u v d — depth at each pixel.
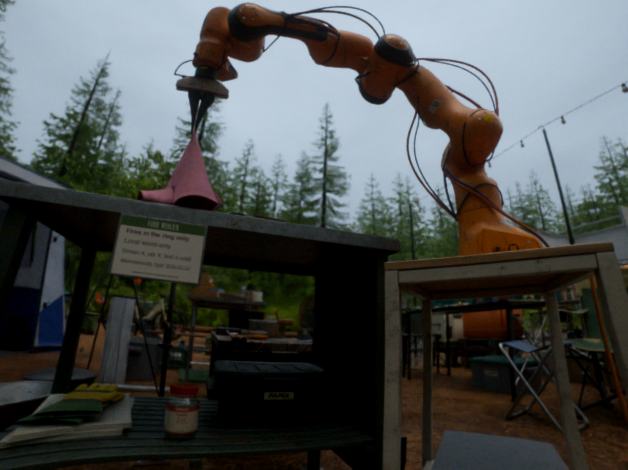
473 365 2.424
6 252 0.509
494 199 0.671
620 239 3.696
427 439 0.769
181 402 0.855
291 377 0.755
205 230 0.634
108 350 1.909
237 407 0.706
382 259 0.788
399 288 0.557
